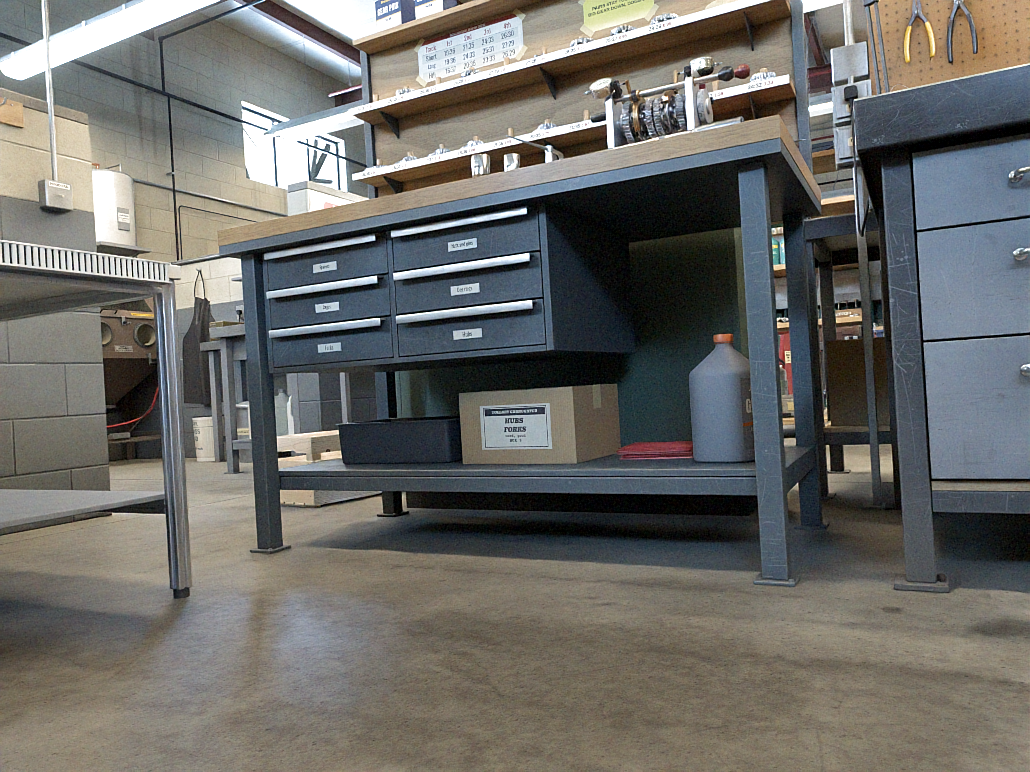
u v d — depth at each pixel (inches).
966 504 54.51
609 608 55.65
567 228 72.75
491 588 63.18
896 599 53.75
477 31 99.21
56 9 246.57
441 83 98.87
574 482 69.31
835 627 48.68
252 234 81.76
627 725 36.57
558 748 34.66
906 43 84.02
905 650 44.06
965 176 53.35
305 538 91.06
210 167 297.88
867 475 116.04
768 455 59.51
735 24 82.86
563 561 71.32
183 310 247.23
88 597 68.27
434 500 108.32
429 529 92.17
